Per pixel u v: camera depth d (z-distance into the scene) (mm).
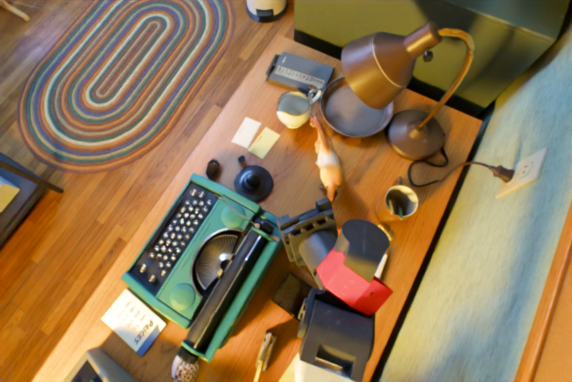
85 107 1874
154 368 736
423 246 794
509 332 414
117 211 1664
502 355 404
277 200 850
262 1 1904
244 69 1910
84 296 1534
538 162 547
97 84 1924
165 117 1825
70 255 1602
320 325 337
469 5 727
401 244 798
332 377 321
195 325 638
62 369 744
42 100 1906
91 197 1696
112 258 1586
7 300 1545
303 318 354
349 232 367
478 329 479
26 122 1862
